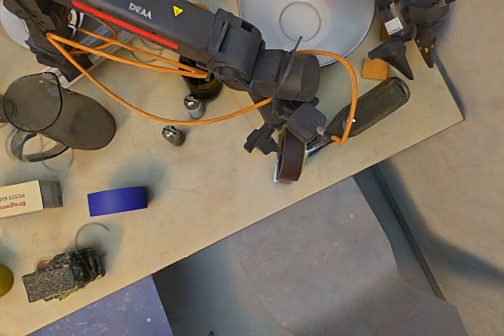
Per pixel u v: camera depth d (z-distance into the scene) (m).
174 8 0.371
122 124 0.748
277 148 0.590
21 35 0.743
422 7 0.531
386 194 1.457
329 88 0.752
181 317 1.461
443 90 0.753
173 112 0.749
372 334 0.869
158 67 0.447
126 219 0.740
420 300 0.869
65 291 0.614
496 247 0.907
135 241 0.738
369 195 1.484
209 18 0.386
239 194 0.743
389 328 0.857
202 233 0.739
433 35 0.617
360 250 1.028
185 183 0.743
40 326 0.731
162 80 0.752
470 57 0.695
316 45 0.734
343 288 1.021
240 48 0.397
